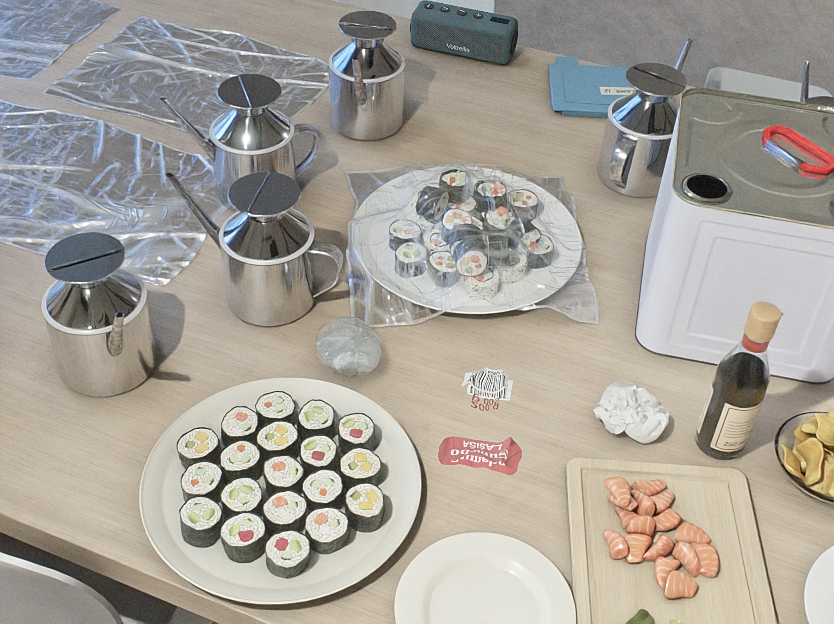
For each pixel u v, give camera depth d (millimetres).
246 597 996
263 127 1375
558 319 1312
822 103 1399
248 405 1178
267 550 1017
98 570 1068
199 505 1047
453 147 1571
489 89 1692
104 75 1677
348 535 1057
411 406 1199
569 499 1100
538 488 1122
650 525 1059
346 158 1541
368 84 1508
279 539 1025
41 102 1615
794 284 1164
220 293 1322
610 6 3520
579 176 1531
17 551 1408
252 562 1033
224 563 1031
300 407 1179
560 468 1143
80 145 1538
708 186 1378
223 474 1091
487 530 1081
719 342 1241
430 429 1175
